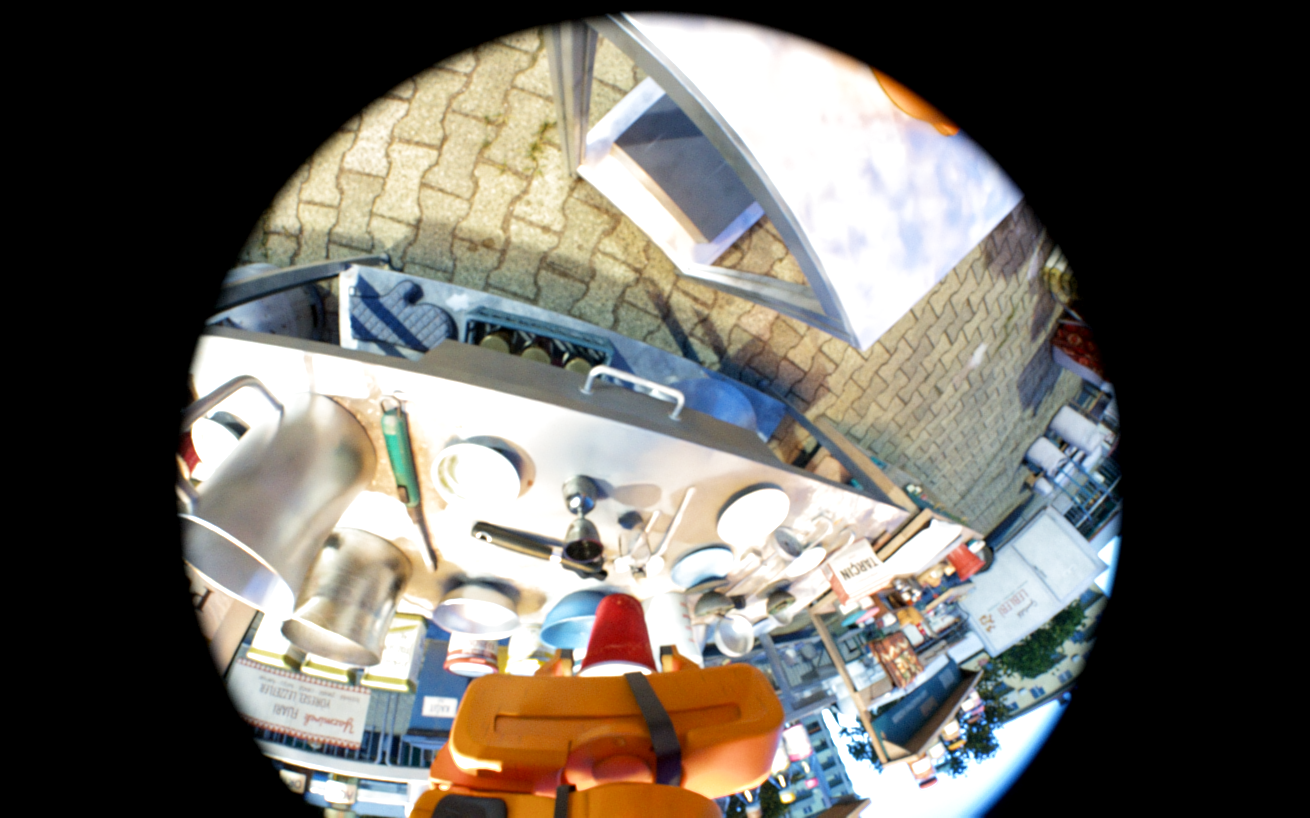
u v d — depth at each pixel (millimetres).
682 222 640
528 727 136
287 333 513
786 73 118
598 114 527
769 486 437
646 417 388
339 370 206
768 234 827
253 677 1551
